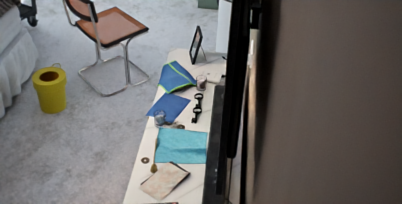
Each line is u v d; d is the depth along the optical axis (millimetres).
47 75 3479
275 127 1035
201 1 4872
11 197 2786
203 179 1957
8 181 2889
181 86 2460
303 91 699
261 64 1694
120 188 2857
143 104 3547
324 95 546
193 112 2313
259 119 1538
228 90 1236
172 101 2394
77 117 3408
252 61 2409
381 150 333
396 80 316
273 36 1305
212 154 1992
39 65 3967
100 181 2901
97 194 2815
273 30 1323
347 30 465
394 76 321
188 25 4597
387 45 341
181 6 4943
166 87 2469
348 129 426
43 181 2894
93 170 2977
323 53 575
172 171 1986
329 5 566
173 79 2509
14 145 3155
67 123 3351
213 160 1962
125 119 3398
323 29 589
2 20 3339
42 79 3469
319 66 593
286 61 947
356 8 438
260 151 1377
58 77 3359
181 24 4612
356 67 419
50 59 4047
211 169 1919
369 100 372
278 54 1120
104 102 3560
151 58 4086
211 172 1905
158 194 1880
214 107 2260
